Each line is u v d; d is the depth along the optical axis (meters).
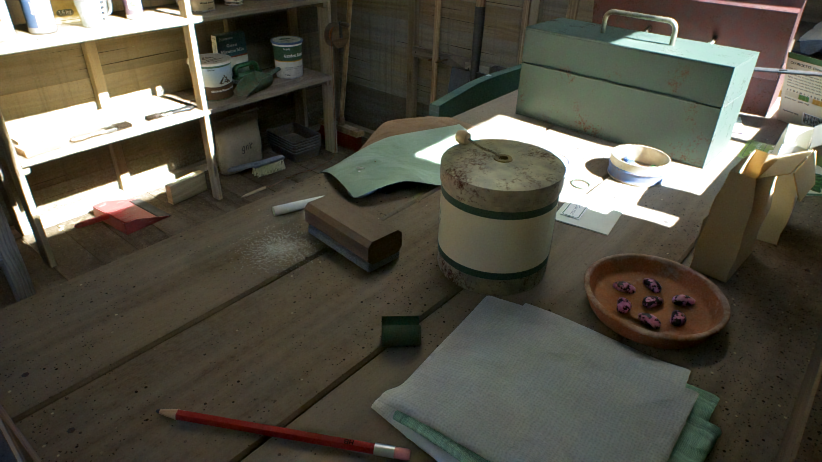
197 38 2.421
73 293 0.499
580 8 2.068
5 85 1.951
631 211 0.650
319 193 0.669
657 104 0.760
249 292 0.509
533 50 0.852
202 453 0.364
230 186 2.516
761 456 0.373
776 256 0.577
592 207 0.652
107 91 2.179
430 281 0.527
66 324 0.465
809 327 0.484
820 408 0.330
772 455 0.373
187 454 0.363
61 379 0.414
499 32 2.315
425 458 0.365
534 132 0.850
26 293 1.723
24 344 0.444
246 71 2.537
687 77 0.722
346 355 0.442
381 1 2.647
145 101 2.230
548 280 0.533
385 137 0.818
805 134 0.599
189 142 2.566
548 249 0.517
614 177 0.718
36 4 1.729
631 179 0.702
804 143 0.603
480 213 0.471
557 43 0.823
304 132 2.847
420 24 2.554
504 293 0.509
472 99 1.055
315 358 0.439
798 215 0.651
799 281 0.541
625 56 0.764
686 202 0.672
